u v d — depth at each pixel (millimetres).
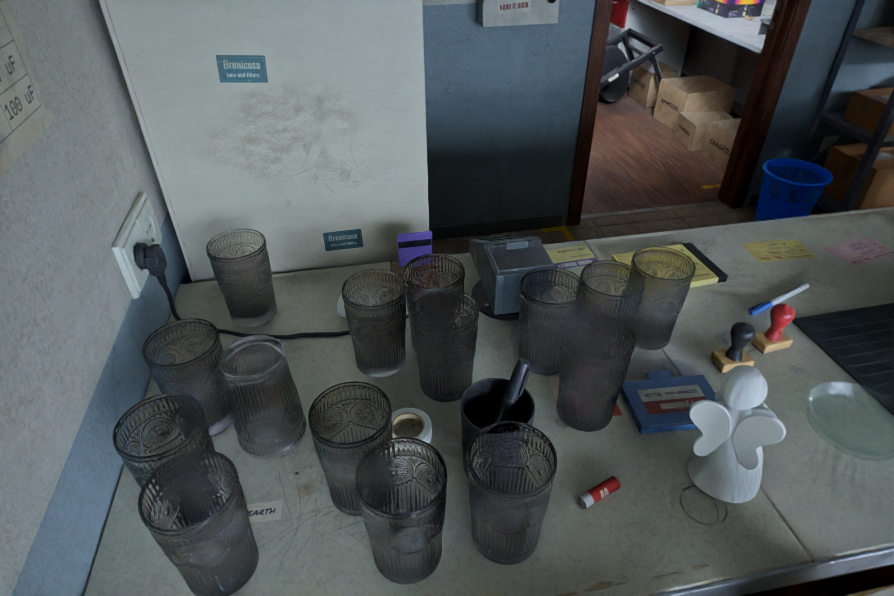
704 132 3613
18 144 530
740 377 554
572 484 643
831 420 713
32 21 587
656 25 4381
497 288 806
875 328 844
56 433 542
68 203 617
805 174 2842
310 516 614
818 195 2701
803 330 843
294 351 820
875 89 2689
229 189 884
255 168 872
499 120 2564
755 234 1063
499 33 2346
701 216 3021
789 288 930
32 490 495
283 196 907
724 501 625
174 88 786
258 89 807
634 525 603
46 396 532
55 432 540
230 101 809
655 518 609
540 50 2416
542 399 744
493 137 2606
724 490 616
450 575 563
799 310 885
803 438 691
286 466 665
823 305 894
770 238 1051
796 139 2914
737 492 613
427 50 2333
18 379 493
